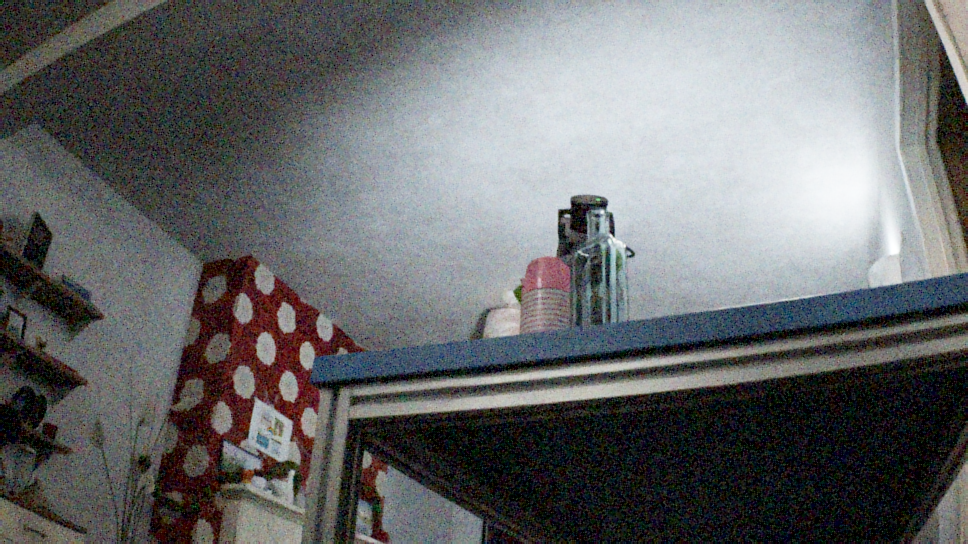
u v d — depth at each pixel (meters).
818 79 2.651
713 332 0.727
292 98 2.945
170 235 3.873
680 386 0.725
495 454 1.064
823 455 1.026
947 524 2.002
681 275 3.916
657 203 3.401
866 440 0.970
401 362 0.844
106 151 3.268
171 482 3.484
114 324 3.439
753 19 2.448
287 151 3.235
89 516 3.070
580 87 2.814
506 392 0.802
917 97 2.100
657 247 3.707
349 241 3.827
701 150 3.067
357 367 0.863
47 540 2.410
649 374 0.753
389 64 2.768
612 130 3.007
